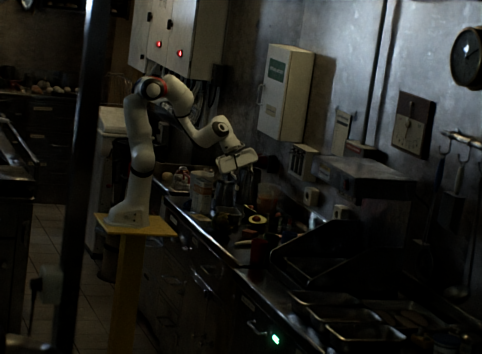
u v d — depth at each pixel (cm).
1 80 852.2
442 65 433.5
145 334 624.0
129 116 512.2
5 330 540.1
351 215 500.6
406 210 430.6
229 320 478.4
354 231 467.9
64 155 879.0
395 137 462.5
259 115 577.0
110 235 708.9
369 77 492.1
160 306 576.3
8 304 537.5
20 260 534.7
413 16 458.0
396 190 424.2
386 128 474.1
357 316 404.6
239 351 451.1
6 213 527.3
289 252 459.7
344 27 519.6
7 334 270.0
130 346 536.6
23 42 906.7
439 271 426.5
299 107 552.2
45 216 849.7
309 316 403.8
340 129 515.6
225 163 531.5
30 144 868.1
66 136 876.4
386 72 477.2
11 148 633.2
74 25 917.7
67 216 275.5
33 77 903.5
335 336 375.0
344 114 512.5
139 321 643.6
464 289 400.4
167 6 724.8
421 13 451.7
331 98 528.2
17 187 536.5
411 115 451.1
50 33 912.4
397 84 467.1
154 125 768.3
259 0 626.3
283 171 578.5
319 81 542.4
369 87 482.0
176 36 701.6
